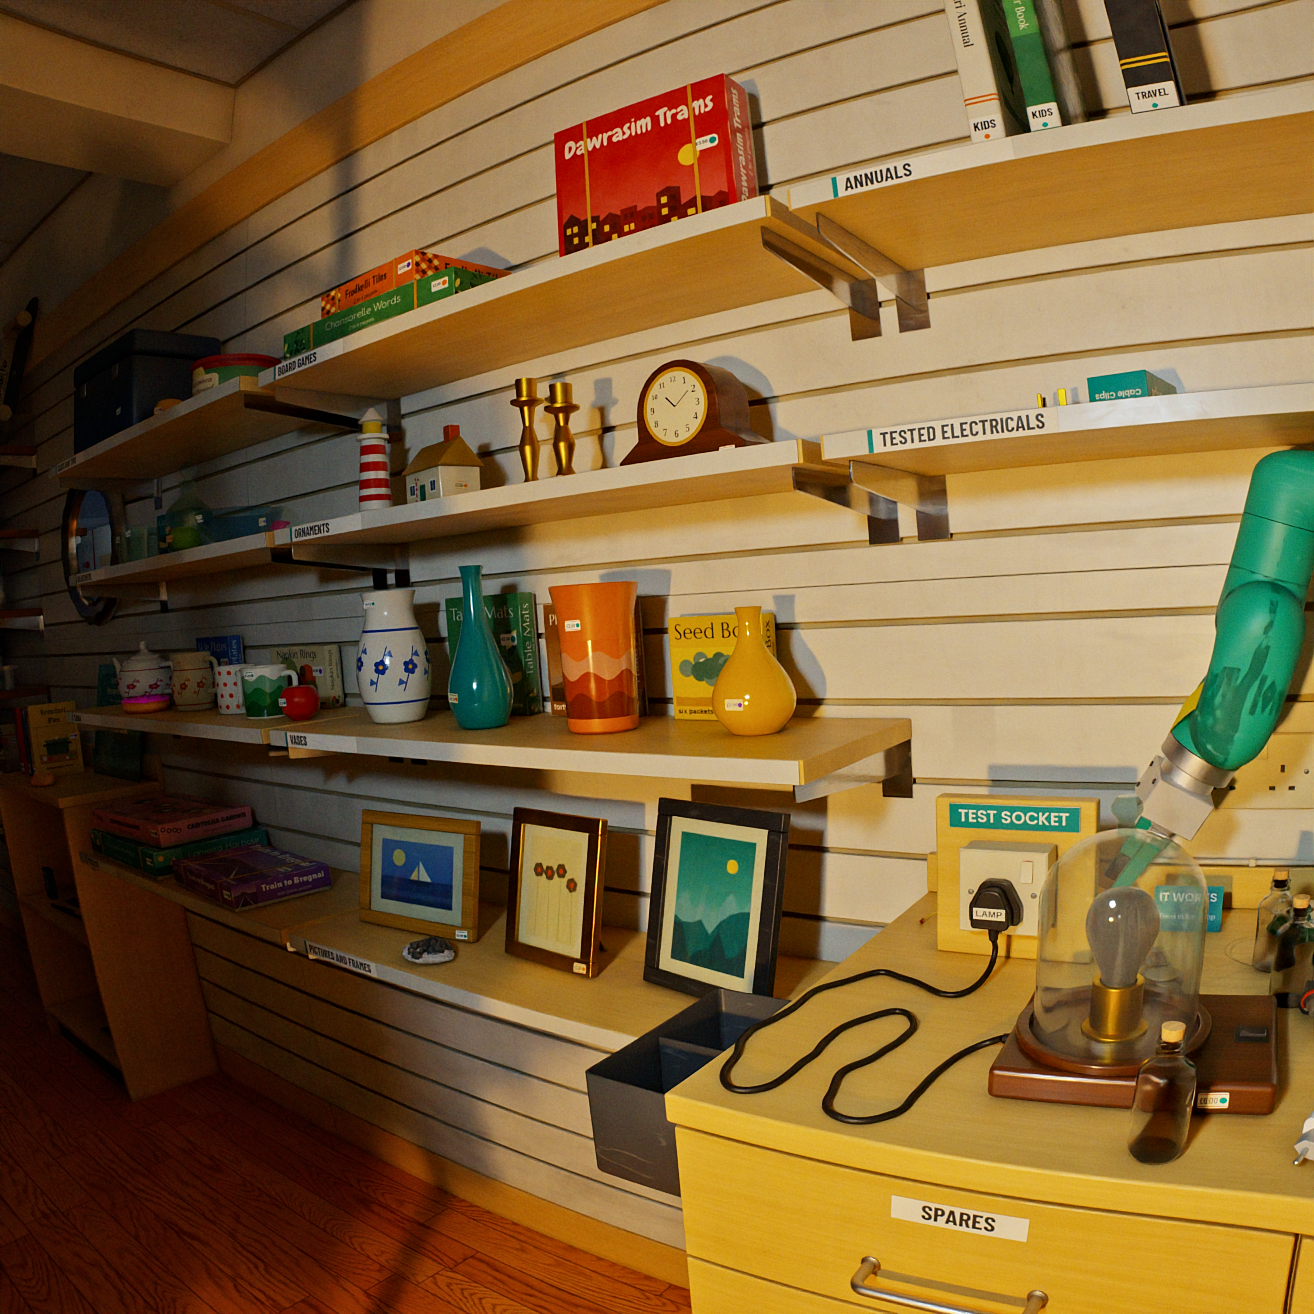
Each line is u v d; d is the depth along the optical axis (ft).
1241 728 2.436
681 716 4.199
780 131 3.819
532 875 4.320
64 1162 5.671
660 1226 4.760
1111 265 3.176
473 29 4.728
